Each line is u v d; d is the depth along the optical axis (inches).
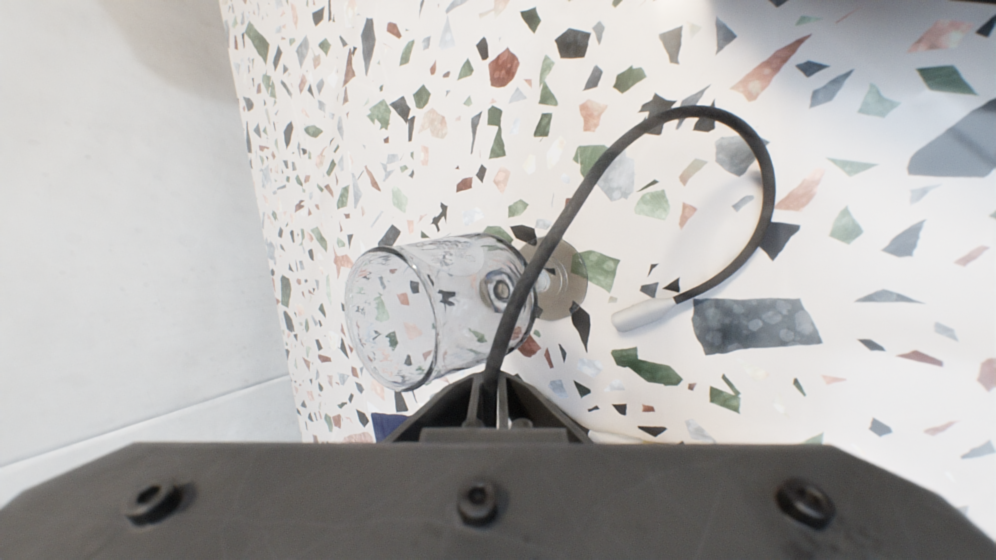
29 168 16.39
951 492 5.85
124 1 19.68
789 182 6.51
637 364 8.64
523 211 9.94
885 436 6.22
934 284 5.65
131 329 18.52
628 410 8.94
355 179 14.41
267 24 16.84
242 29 18.41
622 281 8.57
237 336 22.30
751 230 6.94
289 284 19.31
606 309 8.91
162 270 19.76
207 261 21.46
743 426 7.49
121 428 17.92
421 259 4.97
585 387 9.56
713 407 7.78
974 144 5.23
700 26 6.97
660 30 7.38
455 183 11.28
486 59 9.96
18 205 16.02
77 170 17.59
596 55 8.20
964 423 5.66
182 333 20.16
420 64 11.45
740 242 7.07
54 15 17.52
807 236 6.47
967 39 5.13
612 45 7.97
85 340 17.20
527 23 9.09
